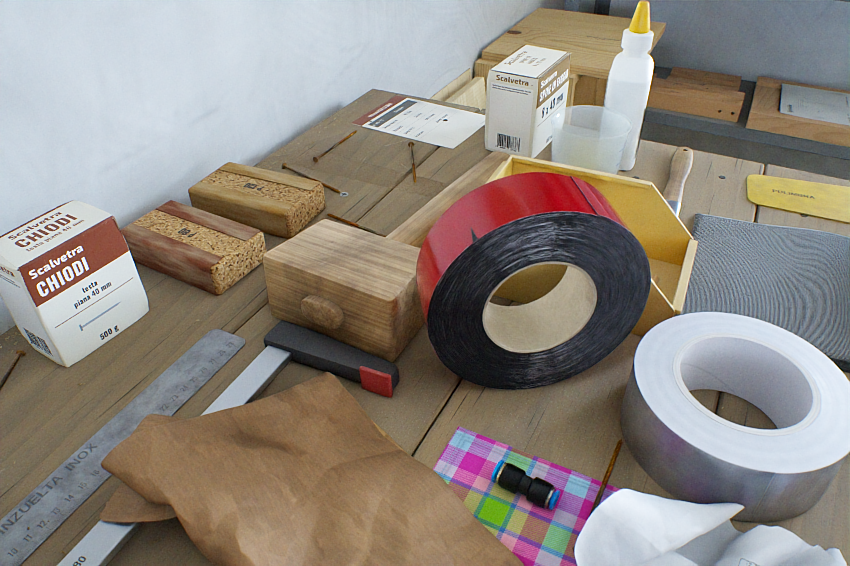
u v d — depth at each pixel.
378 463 0.388
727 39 1.692
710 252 0.562
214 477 0.343
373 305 0.436
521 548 0.351
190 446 0.357
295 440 0.400
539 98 0.674
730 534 0.353
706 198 0.647
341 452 0.393
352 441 0.402
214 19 0.649
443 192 0.606
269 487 0.355
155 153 0.631
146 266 0.564
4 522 0.366
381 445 0.404
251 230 0.557
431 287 0.383
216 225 0.564
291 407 0.415
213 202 0.610
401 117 0.814
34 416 0.431
